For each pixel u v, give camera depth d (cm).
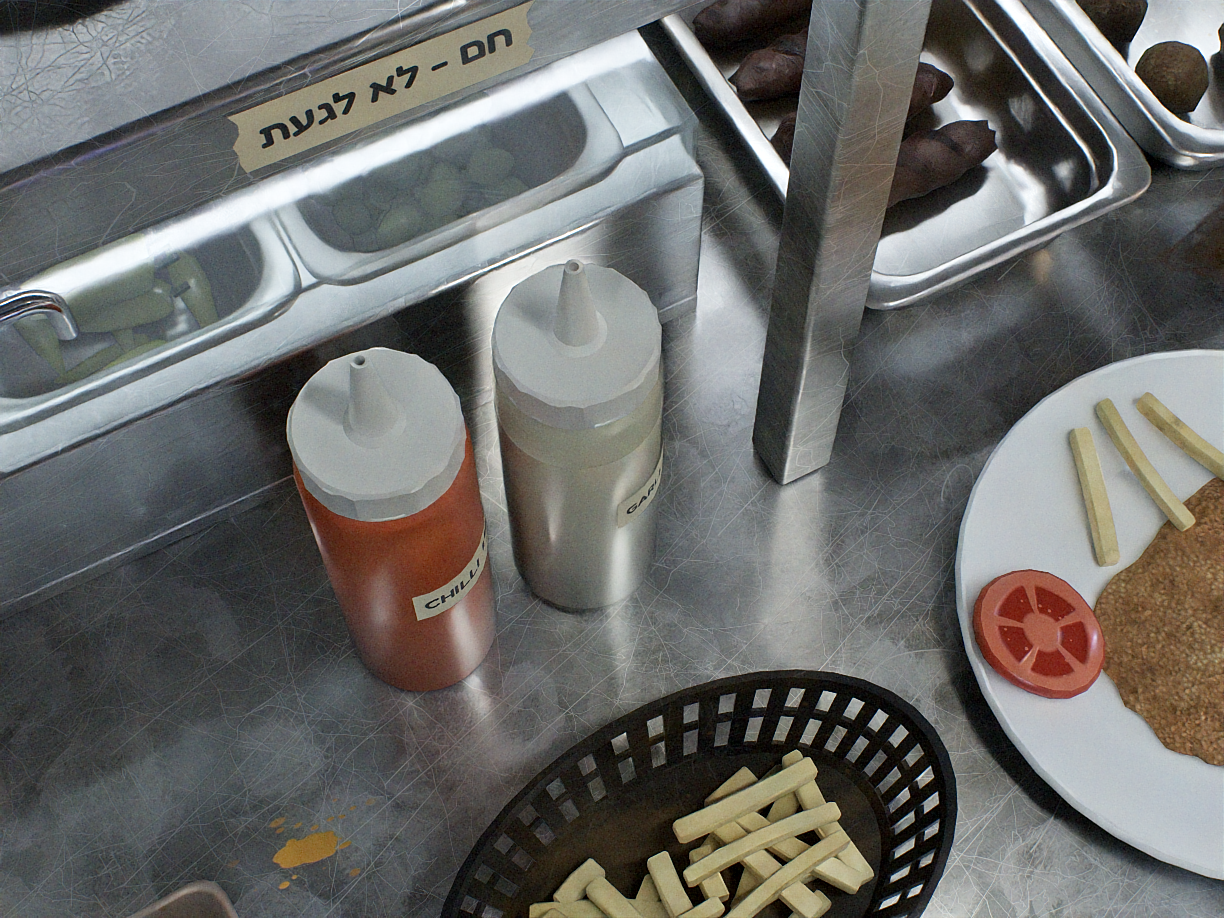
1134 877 79.7
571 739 82.7
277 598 86.0
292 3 47.2
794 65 98.0
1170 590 84.7
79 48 46.5
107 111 45.6
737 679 78.6
